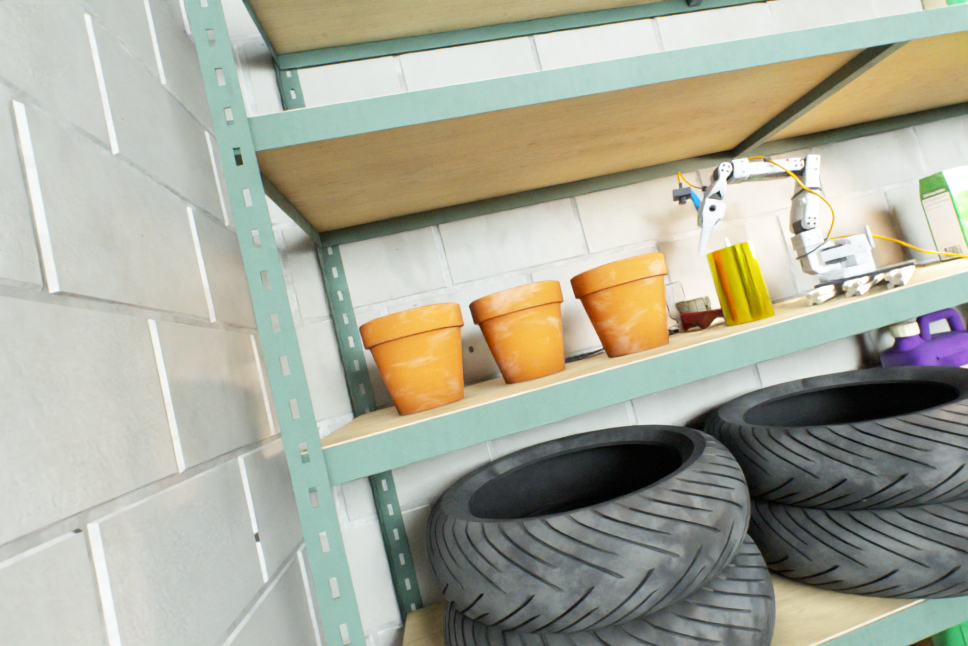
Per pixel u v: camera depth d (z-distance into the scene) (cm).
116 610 43.3
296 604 81.5
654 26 117.1
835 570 64.3
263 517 77.2
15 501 36.4
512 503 92.8
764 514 73.5
